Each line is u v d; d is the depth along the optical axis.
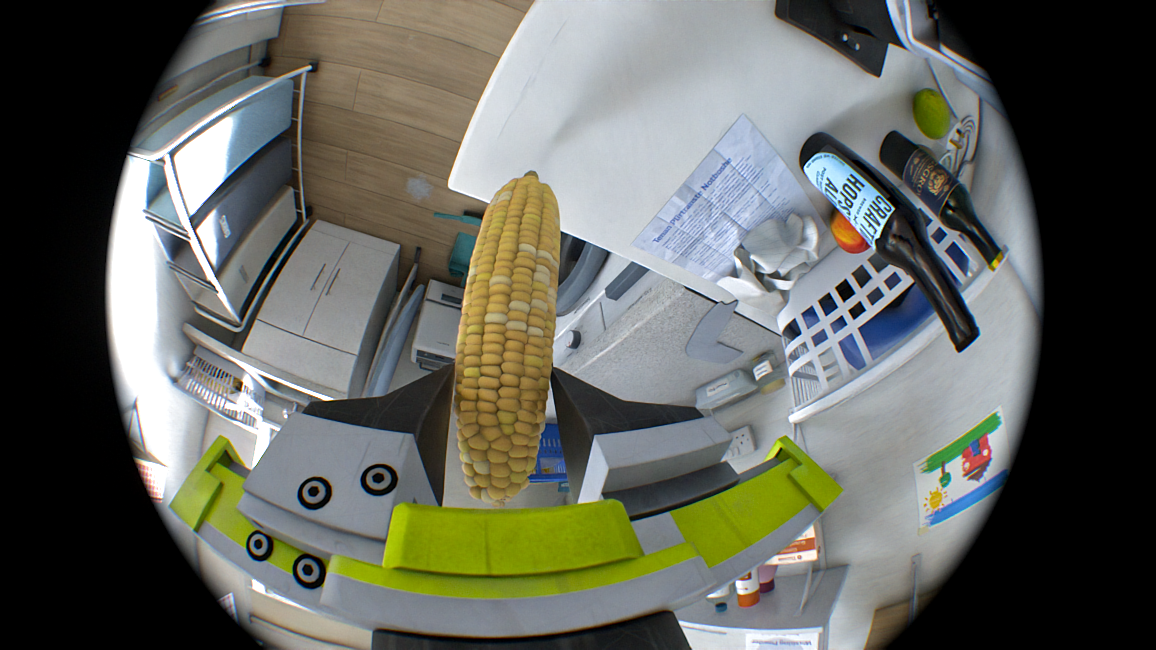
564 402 0.094
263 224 0.619
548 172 0.209
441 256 1.416
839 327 0.273
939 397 0.222
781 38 0.108
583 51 0.135
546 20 0.116
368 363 1.130
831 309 0.285
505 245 0.122
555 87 0.155
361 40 0.505
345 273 1.031
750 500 0.050
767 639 0.174
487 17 0.578
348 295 0.992
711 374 0.632
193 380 0.320
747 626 0.222
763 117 0.167
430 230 1.271
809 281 0.326
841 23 0.070
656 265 0.306
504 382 0.096
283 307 0.755
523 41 0.126
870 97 0.119
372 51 0.558
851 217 0.149
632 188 0.227
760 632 0.185
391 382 1.282
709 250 0.291
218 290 0.390
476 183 0.209
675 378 0.613
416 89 0.735
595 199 0.233
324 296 0.913
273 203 0.666
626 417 0.074
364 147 0.856
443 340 1.338
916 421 0.265
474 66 0.718
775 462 0.067
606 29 0.123
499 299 0.109
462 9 0.535
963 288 0.092
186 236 0.210
